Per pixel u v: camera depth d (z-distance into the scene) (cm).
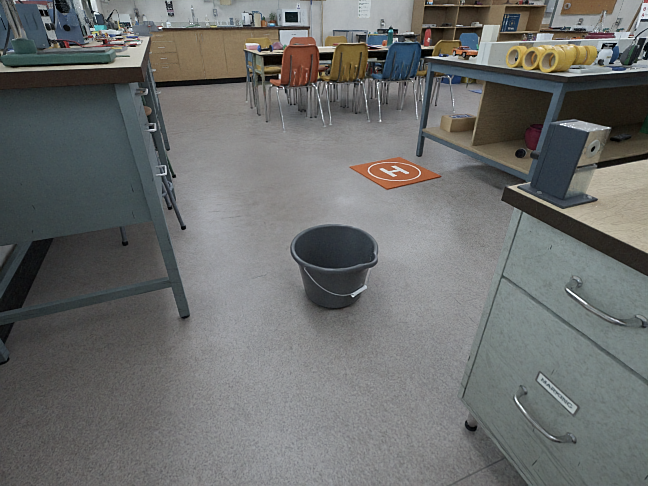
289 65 352.2
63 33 168.8
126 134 106.8
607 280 55.3
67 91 96.7
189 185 256.5
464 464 95.1
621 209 58.1
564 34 711.8
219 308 146.9
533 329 70.2
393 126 395.8
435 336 133.5
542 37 276.1
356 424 104.6
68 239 193.8
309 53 352.6
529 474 79.0
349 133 372.1
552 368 67.9
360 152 318.8
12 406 109.9
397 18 777.5
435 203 229.9
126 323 139.9
